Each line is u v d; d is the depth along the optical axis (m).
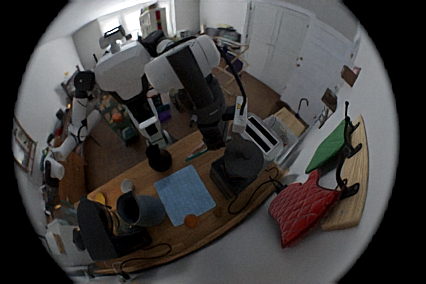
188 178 0.578
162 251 0.378
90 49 2.245
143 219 0.296
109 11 1.498
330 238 0.053
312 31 0.820
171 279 0.173
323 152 0.237
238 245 0.247
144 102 0.641
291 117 1.176
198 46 0.148
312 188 0.151
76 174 1.042
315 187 0.146
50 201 0.134
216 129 0.262
